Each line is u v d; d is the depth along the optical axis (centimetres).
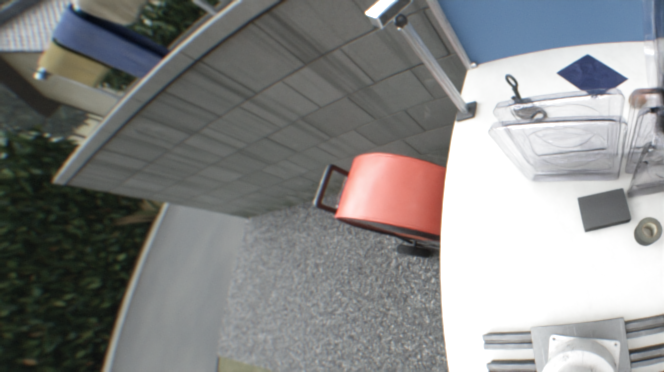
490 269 44.5
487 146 52.9
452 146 53.2
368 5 38.0
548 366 29.7
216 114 39.2
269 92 44.3
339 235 121.0
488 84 59.4
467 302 42.4
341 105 65.0
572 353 30.4
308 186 109.5
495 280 43.9
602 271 44.7
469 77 60.8
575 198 49.0
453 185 49.9
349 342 99.2
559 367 29.5
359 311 106.1
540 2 47.6
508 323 41.5
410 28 29.5
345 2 34.4
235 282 102.7
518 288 43.5
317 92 54.4
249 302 98.8
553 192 49.3
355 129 80.6
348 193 51.5
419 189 60.6
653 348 38.3
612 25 58.1
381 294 110.5
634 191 49.4
